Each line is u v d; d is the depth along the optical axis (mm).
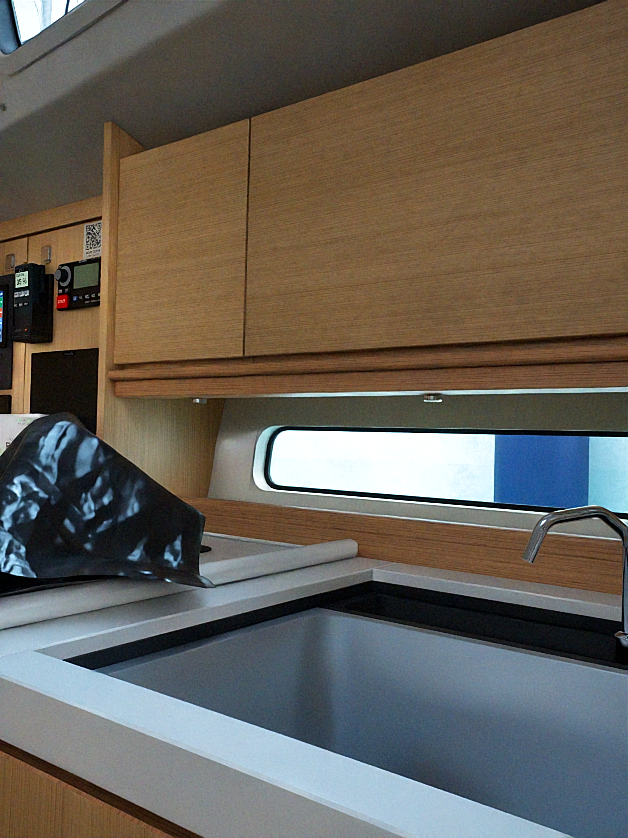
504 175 743
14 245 1499
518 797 477
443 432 1057
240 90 983
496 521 953
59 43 1043
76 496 513
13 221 1496
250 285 946
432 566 668
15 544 457
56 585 452
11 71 1128
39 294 1422
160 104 1047
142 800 290
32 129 1176
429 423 1042
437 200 788
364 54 877
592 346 677
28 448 527
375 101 839
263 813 253
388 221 824
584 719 453
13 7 1147
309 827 241
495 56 754
